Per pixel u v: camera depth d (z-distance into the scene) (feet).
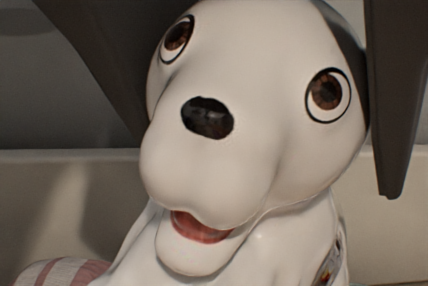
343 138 0.392
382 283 1.800
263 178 0.366
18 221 1.553
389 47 0.352
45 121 1.629
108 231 1.603
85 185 1.559
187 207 0.375
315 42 0.383
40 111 1.620
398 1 0.332
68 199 1.561
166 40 0.397
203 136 0.355
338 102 0.380
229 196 0.361
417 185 1.732
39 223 1.564
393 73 0.362
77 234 1.590
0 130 1.613
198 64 0.373
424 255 1.800
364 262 1.768
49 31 1.570
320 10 0.400
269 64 0.372
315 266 0.473
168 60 0.393
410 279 1.814
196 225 0.397
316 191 0.411
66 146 1.657
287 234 0.454
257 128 0.355
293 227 0.455
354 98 0.391
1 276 1.584
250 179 0.361
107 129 1.665
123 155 1.567
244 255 0.446
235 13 0.388
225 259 0.408
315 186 0.405
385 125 0.388
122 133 1.675
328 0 1.679
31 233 1.567
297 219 0.457
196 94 0.358
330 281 0.517
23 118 1.616
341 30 0.400
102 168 1.556
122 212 1.596
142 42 0.433
